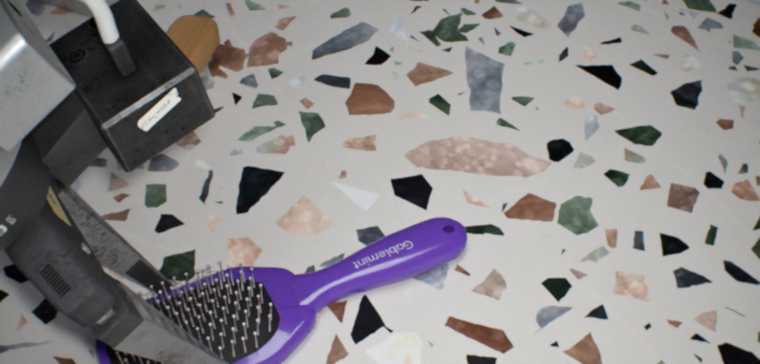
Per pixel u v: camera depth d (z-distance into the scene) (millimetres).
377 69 733
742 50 746
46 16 789
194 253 620
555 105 705
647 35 758
